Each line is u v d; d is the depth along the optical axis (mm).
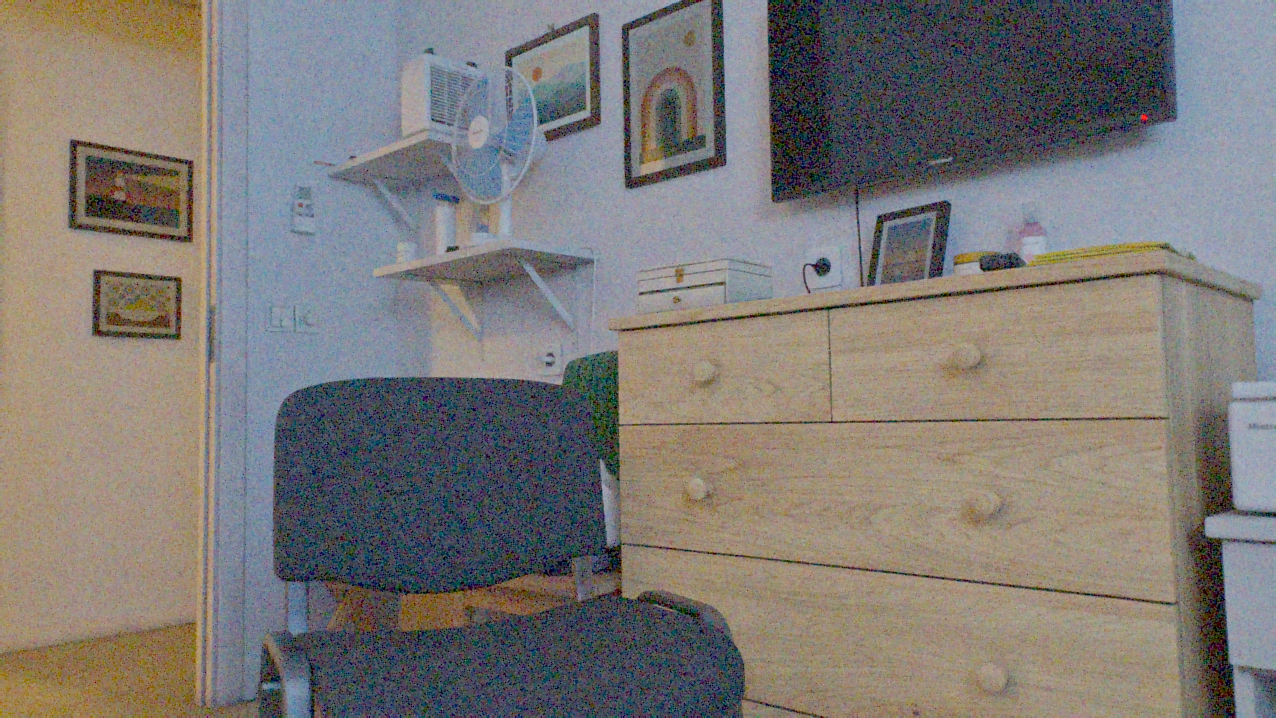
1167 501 1097
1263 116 1444
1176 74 1525
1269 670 1069
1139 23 1480
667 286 1684
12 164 3376
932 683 1284
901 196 1846
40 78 3453
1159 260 1099
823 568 1405
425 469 1418
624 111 2345
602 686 1054
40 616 3362
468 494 1438
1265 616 1056
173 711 2564
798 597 1433
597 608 1334
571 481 1494
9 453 3322
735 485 1521
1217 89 1486
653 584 1635
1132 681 1117
